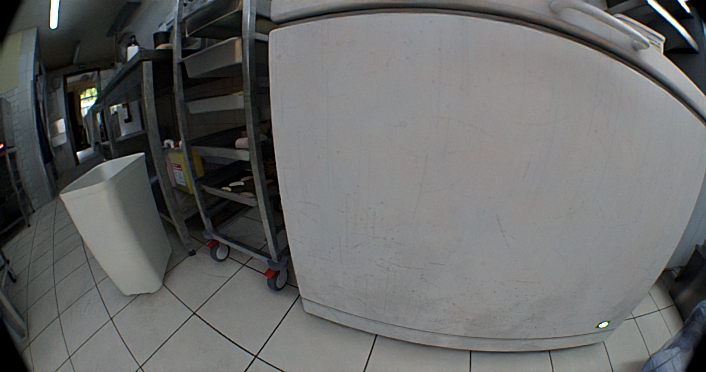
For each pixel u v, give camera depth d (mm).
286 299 666
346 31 270
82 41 1130
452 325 421
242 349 463
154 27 1250
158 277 586
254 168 515
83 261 516
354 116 317
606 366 206
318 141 353
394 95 287
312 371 435
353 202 376
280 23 307
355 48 277
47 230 523
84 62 1771
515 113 238
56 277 317
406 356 480
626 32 91
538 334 353
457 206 316
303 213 425
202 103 523
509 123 246
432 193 322
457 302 389
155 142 587
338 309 525
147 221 606
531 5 170
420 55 254
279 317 594
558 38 173
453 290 380
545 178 251
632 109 146
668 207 131
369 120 313
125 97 1090
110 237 407
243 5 357
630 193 184
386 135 313
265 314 597
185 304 559
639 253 190
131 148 1233
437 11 233
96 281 466
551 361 341
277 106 353
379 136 317
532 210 274
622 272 220
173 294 582
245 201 605
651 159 145
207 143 671
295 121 353
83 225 333
